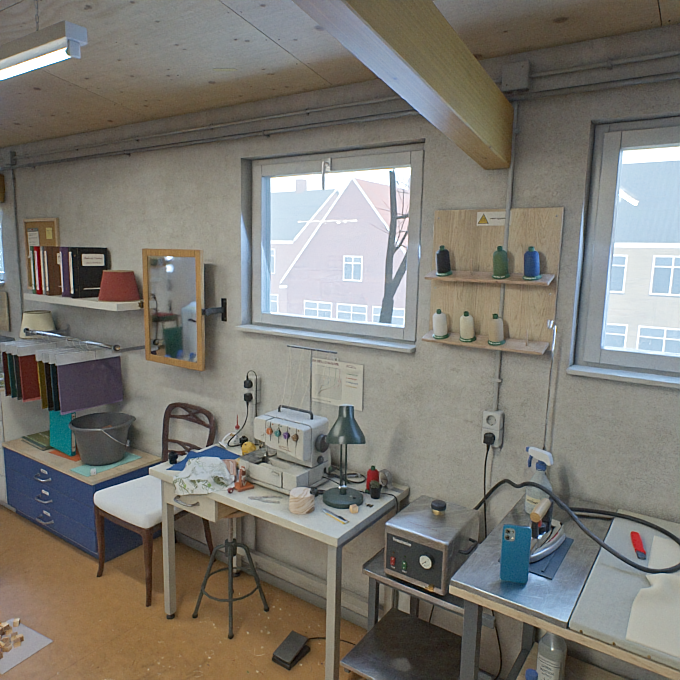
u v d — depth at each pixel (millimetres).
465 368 2181
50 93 2830
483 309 2097
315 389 2617
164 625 2605
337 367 2530
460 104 1573
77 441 3175
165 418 3210
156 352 3054
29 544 3287
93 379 3222
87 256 3291
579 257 1910
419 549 1863
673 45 1678
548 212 1924
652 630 1282
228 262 2856
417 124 2178
